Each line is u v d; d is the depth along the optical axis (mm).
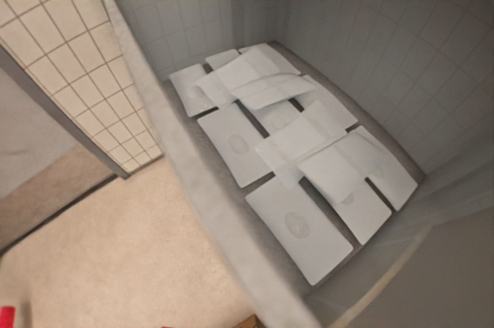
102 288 637
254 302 60
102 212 783
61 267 657
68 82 405
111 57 437
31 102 398
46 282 617
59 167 622
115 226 757
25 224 668
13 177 495
